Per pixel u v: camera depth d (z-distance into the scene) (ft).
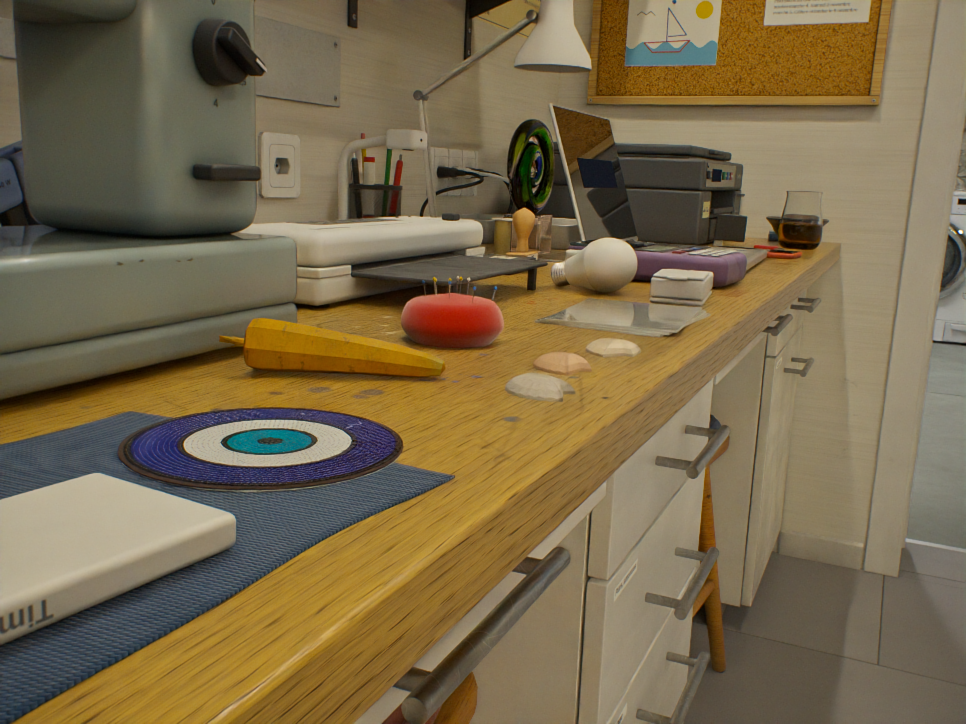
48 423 1.450
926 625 6.248
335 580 0.942
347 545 1.029
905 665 5.716
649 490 2.860
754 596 6.553
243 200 2.069
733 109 6.946
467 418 1.576
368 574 0.958
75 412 1.517
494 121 6.409
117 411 1.533
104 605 0.867
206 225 1.984
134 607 0.863
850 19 6.495
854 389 6.922
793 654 5.778
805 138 6.778
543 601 2.601
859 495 7.032
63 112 1.898
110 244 1.750
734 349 2.787
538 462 1.352
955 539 7.798
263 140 4.130
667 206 5.742
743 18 6.775
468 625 1.647
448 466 1.316
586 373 1.973
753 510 5.808
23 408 1.529
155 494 1.022
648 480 2.831
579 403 1.711
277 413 1.523
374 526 1.086
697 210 5.672
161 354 1.778
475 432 1.493
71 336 1.585
